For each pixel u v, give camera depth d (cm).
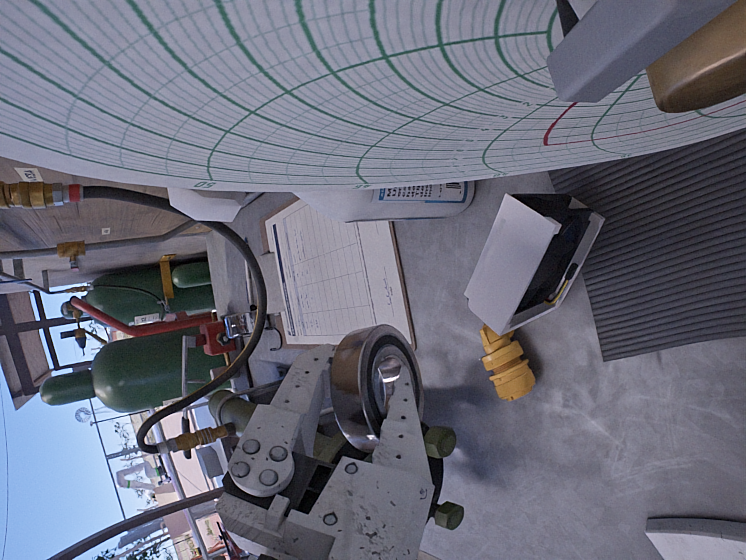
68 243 51.6
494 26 5.4
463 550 38.8
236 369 49.8
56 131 5.6
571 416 28.1
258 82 6.3
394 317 42.8
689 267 19.8
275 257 63.0
